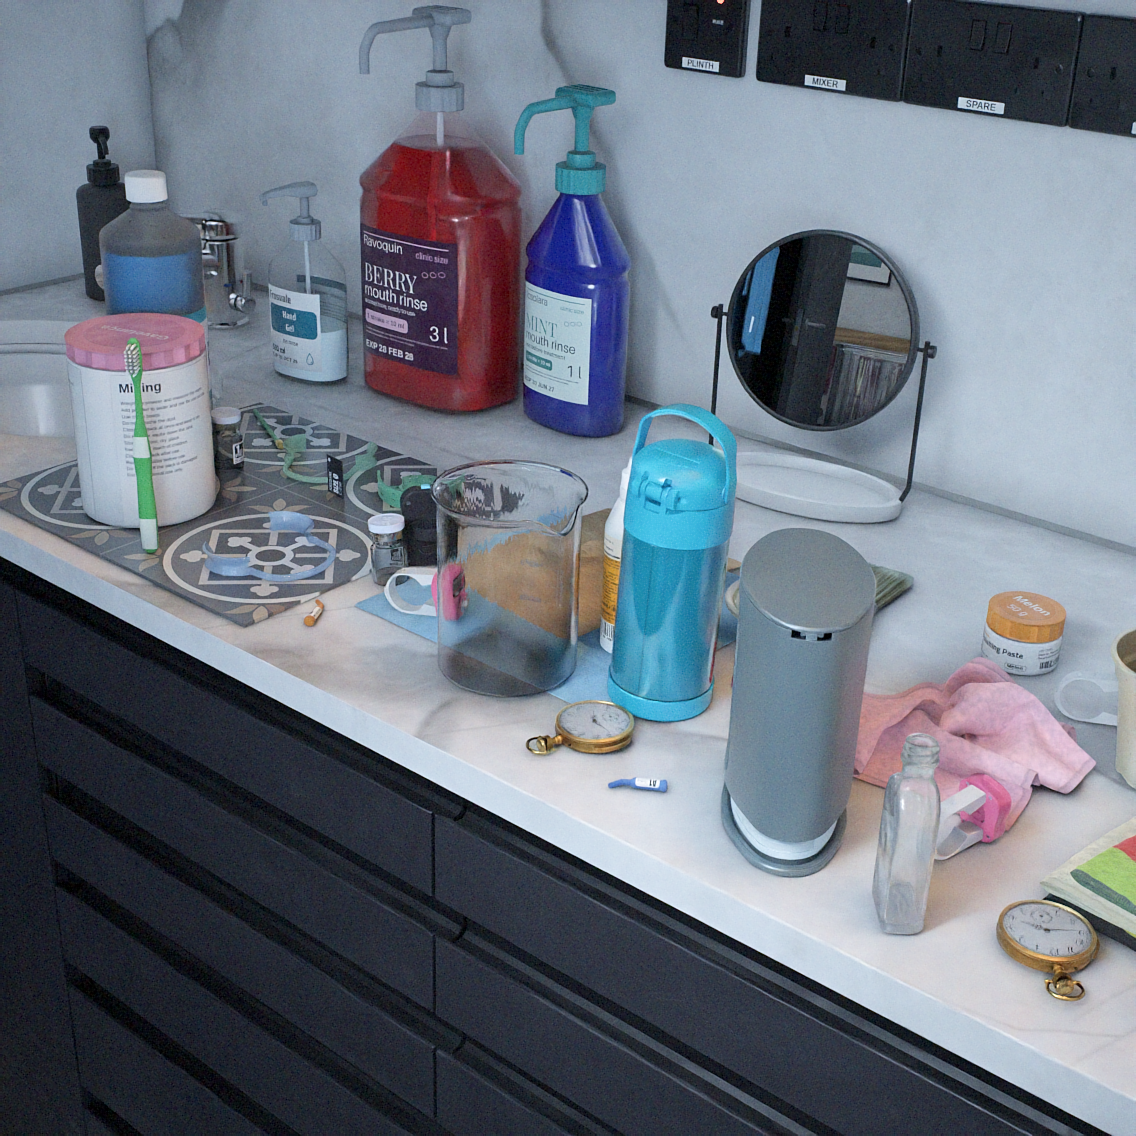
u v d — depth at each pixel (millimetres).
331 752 1185
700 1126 1011
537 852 1077
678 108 1488
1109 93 1220
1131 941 860
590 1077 1069
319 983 1255
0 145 1852
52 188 1921
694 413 996
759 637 874
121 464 1285
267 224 1919
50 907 1529
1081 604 1245
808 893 904
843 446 1488
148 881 1384
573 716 1052
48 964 1573
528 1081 1170
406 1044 1202
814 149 1409
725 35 1419
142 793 1342
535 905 1049
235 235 1779
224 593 1212
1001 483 1394
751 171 1458
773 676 870
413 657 1138
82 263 1984
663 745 1042
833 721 877
